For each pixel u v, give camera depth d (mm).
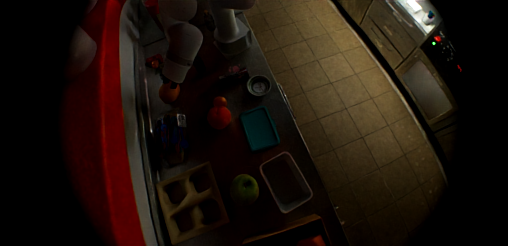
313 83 1800
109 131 197
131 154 545
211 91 731
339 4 2170
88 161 173
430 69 1300
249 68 763
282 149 631
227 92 725
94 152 177
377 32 1714
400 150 1512
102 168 170
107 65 235
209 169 587
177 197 585
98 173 168
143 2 986
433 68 1269
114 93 232
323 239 474
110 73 237
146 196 540
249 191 502
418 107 1540
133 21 860
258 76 722
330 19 2116
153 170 599
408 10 1306
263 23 2133
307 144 1580
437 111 1353
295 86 1797
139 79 716
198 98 722
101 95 205
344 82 1788
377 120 1627
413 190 1381
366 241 1271
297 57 1925
